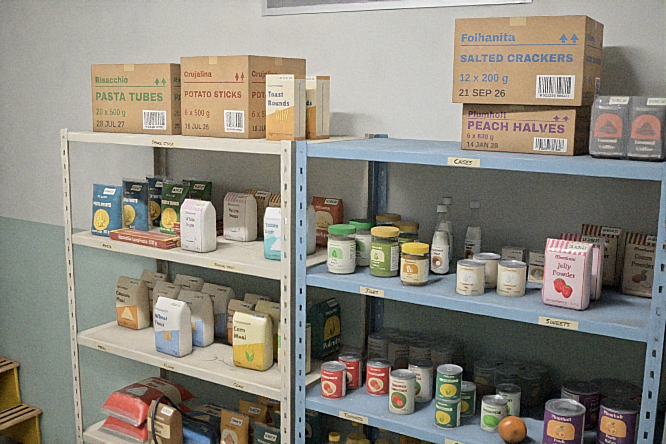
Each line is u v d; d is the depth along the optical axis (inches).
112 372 135.46
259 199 105.70
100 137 99.95
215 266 92.15
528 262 91.25
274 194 103.38
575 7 84.06
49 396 146.84
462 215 95.01
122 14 121.67
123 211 106.09
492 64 75.55
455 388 79.01
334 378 86.78
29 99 137.31
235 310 104.09
